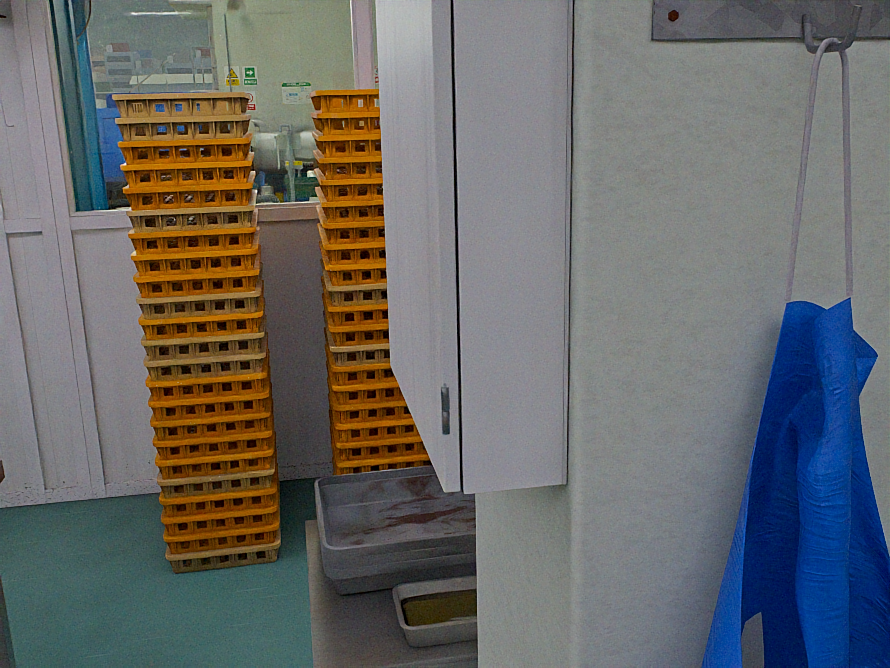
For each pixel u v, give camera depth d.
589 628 0.924
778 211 0.846
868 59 0.825
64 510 3.553
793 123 0.827
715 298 0.857
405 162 0.993
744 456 0.907
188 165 2.702
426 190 0.857
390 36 1.048
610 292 0.834
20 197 3.333
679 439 0.888
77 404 3.543
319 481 2.023
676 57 0.790
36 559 3.167
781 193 0.842
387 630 1.637
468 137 0.793
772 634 0.967
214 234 2.768
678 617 0.942
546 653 1.032
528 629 1.112
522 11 0.775
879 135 0.846
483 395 0.858
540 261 0.835
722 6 0.779
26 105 3.238
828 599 0.830
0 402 3.506
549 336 0.856
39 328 3.464
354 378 3.080
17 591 2.957
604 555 0.905
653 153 0.808
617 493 0.890
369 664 1.539
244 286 2.845
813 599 0.833
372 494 2.059
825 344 0.812
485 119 0.792
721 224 0.838
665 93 0.796
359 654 1.568
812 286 0.873
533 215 0.822
